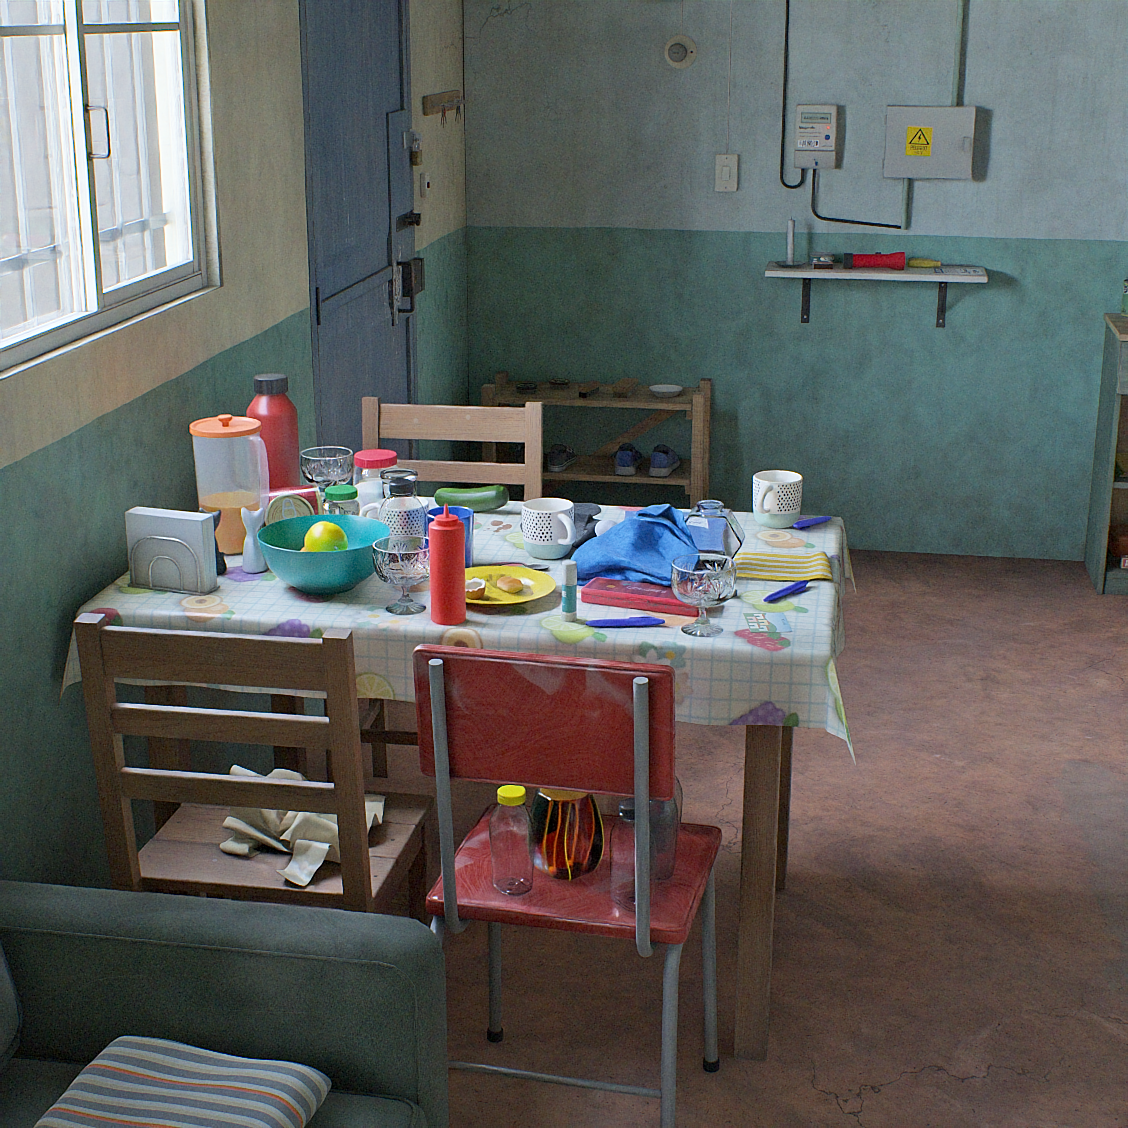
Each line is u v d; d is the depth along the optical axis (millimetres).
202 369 3469
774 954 3299
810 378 5624
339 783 2461
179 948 2215
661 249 5582
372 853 2705
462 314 5681
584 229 5606
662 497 5828
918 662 4771
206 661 2425
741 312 5599
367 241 4582
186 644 2419
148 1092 2043
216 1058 2113
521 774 2426
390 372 4868
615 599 2852
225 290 3571
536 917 2539
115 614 2843
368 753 4187
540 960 3278
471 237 5676
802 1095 2869
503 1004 3133
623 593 2848
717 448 5745
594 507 3417
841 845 3729
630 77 5442
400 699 2797
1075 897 3508
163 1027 2235
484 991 3175
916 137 5270
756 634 2734
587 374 5746
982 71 5260
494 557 3115
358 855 2506
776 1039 3025
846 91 5345
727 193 5496
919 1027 3061
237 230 3622
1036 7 5179
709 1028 2900
